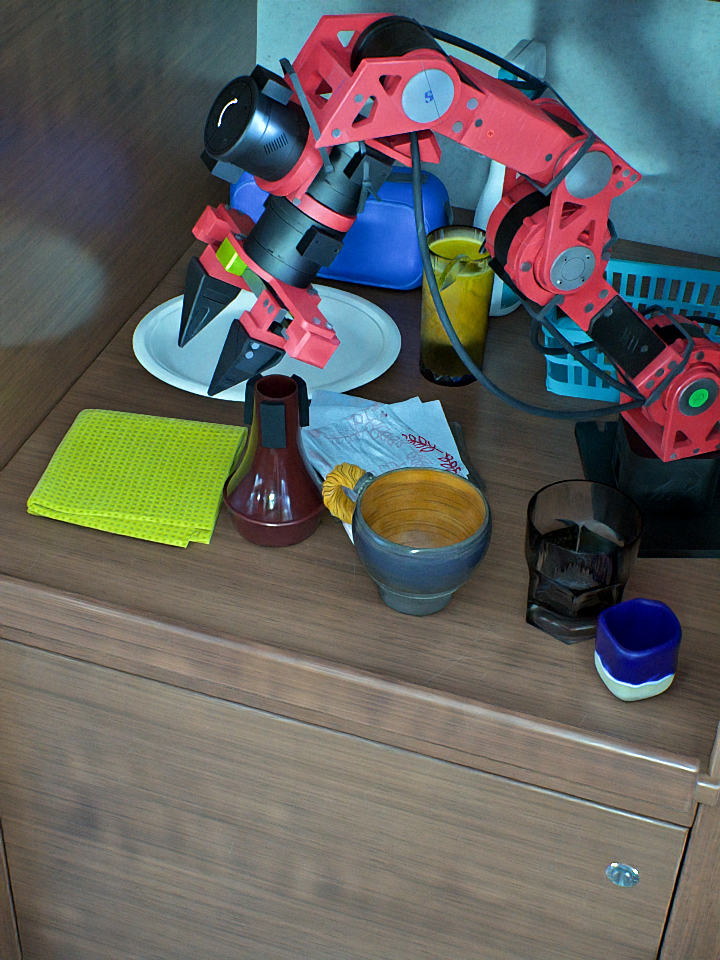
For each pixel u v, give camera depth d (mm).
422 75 1008
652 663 1161
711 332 1572
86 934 1536
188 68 1588
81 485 1358
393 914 1358
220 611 1259
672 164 1767
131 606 1260
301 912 1400
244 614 1257
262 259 1077
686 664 1230
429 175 1601
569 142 1098
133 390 1490
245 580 1288
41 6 1273
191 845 1394
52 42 1304
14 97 1264
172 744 1319
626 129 1753
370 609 1267
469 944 1348
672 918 1246
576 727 1145
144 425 1426
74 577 1284
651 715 1187
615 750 1133
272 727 1265
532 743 1156
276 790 1310
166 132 1572
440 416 1452
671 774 1128
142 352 1511
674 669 1181
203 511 1335
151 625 1216
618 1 1679
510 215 1162
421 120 1028
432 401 1463
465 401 1495
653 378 1258
